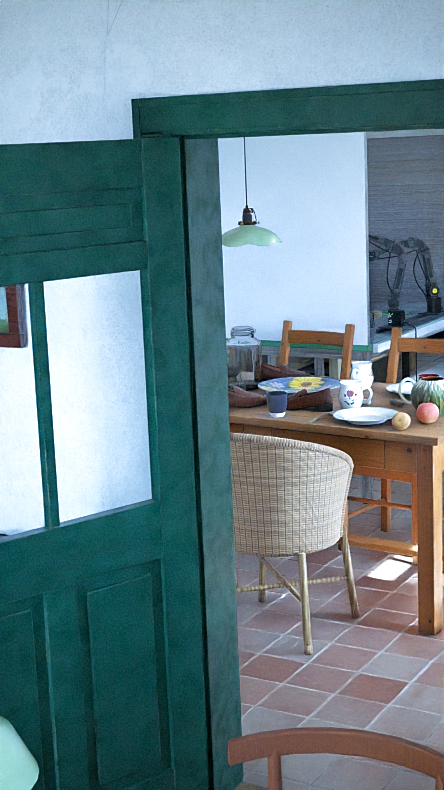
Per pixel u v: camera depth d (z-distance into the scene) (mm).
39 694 3109
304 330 6292
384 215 7763
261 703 4261
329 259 6321
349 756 3873
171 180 3150
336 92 2941
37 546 3035
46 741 3140
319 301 6394
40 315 2966
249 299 6603
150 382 3209
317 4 2955
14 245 2907
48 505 3051
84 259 3018
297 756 3887
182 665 3375
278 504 4562
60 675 3127
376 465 4789
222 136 3168
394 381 5952
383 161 7700
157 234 3144
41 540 3041
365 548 5804
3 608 3011
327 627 4894
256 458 4519
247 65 3075
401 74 2885
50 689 3122
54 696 3123
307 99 2988
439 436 4584
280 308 6518
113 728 3261
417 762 2368
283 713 4180
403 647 4673
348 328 6123
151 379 3203
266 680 4443
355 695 4292
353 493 6699
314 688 4359
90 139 3345
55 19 3329
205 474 3444
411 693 4288
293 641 4772
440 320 7042
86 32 3288
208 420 3439
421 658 4569
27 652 3062
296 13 2985
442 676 4411
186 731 3414
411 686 4342
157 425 3220
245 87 3089
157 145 3110
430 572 4728
